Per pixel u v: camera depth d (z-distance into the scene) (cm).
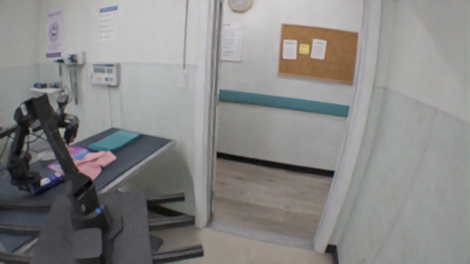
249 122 281.4
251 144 288.4
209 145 160.4
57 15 168.8
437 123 58.5
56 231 54.7
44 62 190.2
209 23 132.3
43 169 92.6
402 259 60.2
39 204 64.8
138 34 148.5
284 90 258.3
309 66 241.3
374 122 118.6
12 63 161.7
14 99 171.2
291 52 243.0
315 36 230.3
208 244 159.6
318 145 263.0
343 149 133.2
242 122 284.1
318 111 250.7
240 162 299.1
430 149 61.1
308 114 257.2
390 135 98.1
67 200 70.4
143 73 155.4
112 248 51.2
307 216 195.5
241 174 268.7
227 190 234.3
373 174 112.0
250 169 281.9
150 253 55.4
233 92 275.0
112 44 157.4
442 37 54.8
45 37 181.5
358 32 213.7
